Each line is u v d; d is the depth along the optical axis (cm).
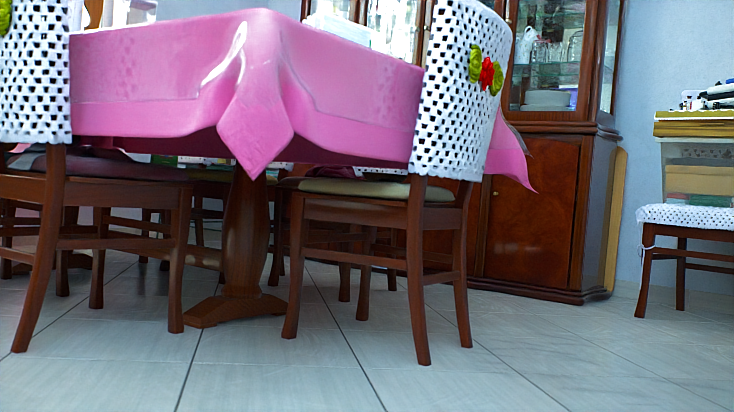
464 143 185.4
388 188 177.0
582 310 281.0
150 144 328.8
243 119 125.1
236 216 203.0
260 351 173.7
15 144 217.9
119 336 177.6
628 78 332.1
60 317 194.4
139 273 285.7
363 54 154.8
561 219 299.8
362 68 156.0
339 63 148.8
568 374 175.4
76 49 165.9
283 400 136.8
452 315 246.0
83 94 165.7
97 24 224.0
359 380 155.0
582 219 294.3
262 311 213.3
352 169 278.8
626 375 179.0
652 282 324.0
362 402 139.5
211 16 135.8
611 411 146.8
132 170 172.4
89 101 164.1
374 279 324.4
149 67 150.1
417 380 158.7
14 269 256.6
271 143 126.9
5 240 244.9
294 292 189.2
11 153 211.3
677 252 265.6
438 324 227.4
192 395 135.4
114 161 170.6
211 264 216.9
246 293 205.0
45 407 122.5
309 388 146.1
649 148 325.8
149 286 256.2
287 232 396.7
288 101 135.4
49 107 153.0
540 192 305.8
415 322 173.4
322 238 199.0
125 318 199.2
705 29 312.2
